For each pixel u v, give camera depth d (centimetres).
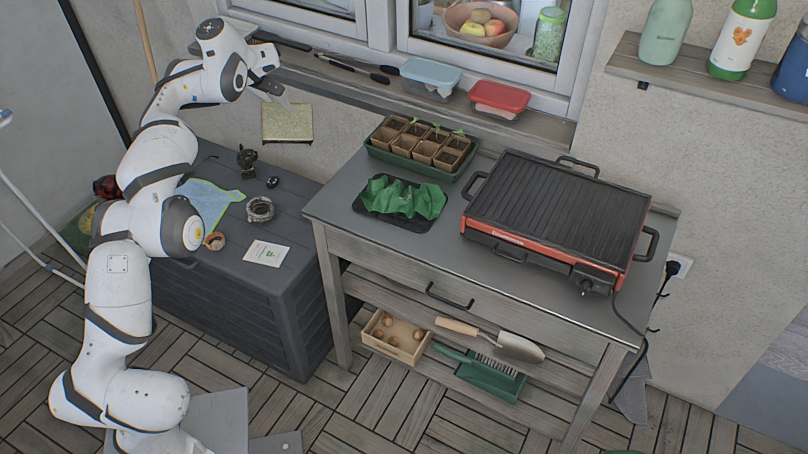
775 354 204.4
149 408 101.6
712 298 158.1
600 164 147.4
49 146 228.1
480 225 129.8
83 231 236.7
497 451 180.8
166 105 122.7
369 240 137.6
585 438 183.5
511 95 154.2
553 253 124.1
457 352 188.5
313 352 192.5
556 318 122.3
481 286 127.7
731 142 126.8
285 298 162.4
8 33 199.8
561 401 176.2
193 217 107.5
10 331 213.8
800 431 184.3
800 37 97.0
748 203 134.4
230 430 137.1
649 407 190.6
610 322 119.8
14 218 225.5
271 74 180.5
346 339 188.8
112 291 99.1
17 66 206.4
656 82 108.9
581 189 136.2
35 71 212.8
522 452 180.6
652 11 105.9
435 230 138.7
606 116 137.6
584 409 142.8
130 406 101.5
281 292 158.5
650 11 106.6
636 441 182.7
